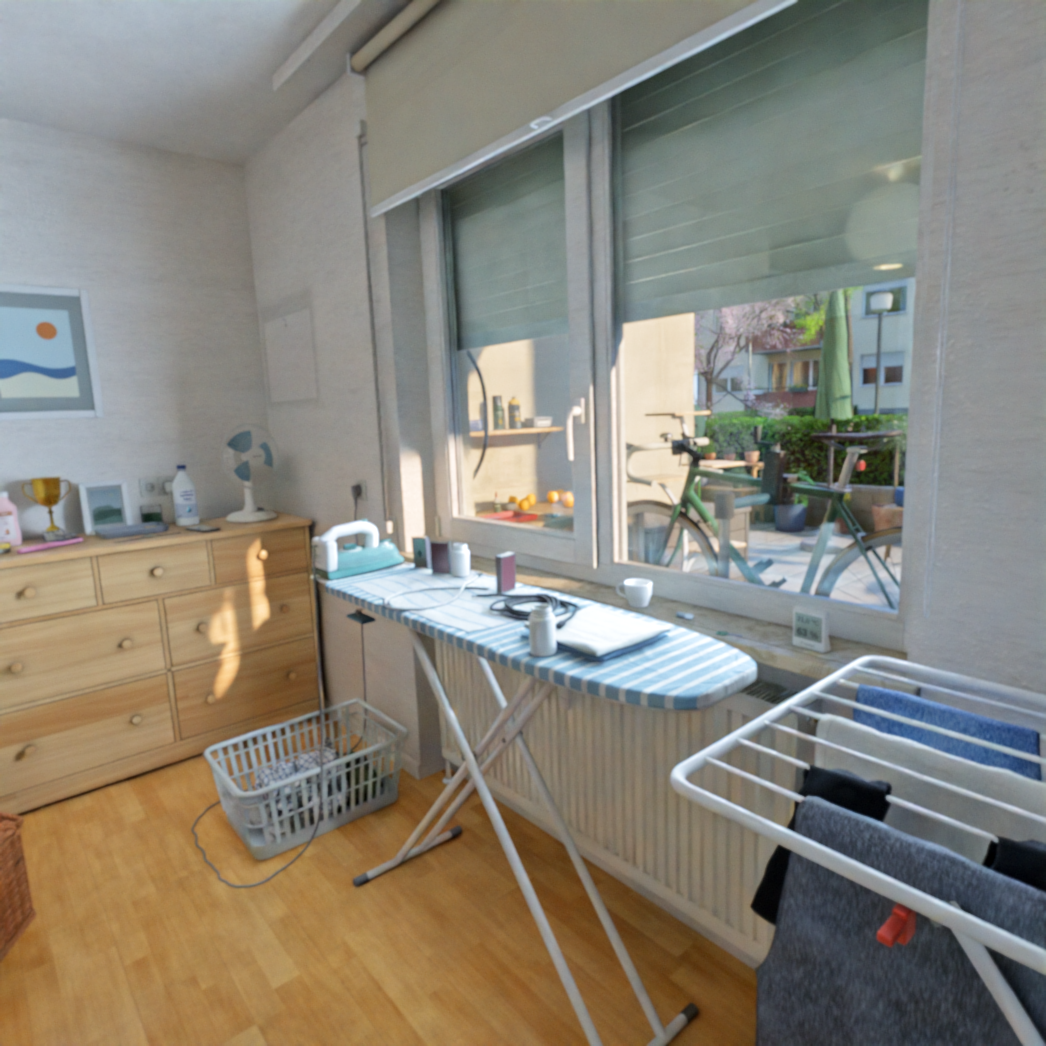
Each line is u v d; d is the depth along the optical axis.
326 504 2.799
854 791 0.721
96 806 2.380
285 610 2.822
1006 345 0.960
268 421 3.177
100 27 1.933
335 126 2.336
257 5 1.860
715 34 1.195
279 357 2.977
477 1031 1.454
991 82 0.934
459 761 2.282
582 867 1.531
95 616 2.405
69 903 1.898
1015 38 0.908
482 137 1.717
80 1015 1.533
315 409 2.761
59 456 2.671
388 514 2.406
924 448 1.057
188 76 2.224
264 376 3.142
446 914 1.798
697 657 1.177
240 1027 1.486
